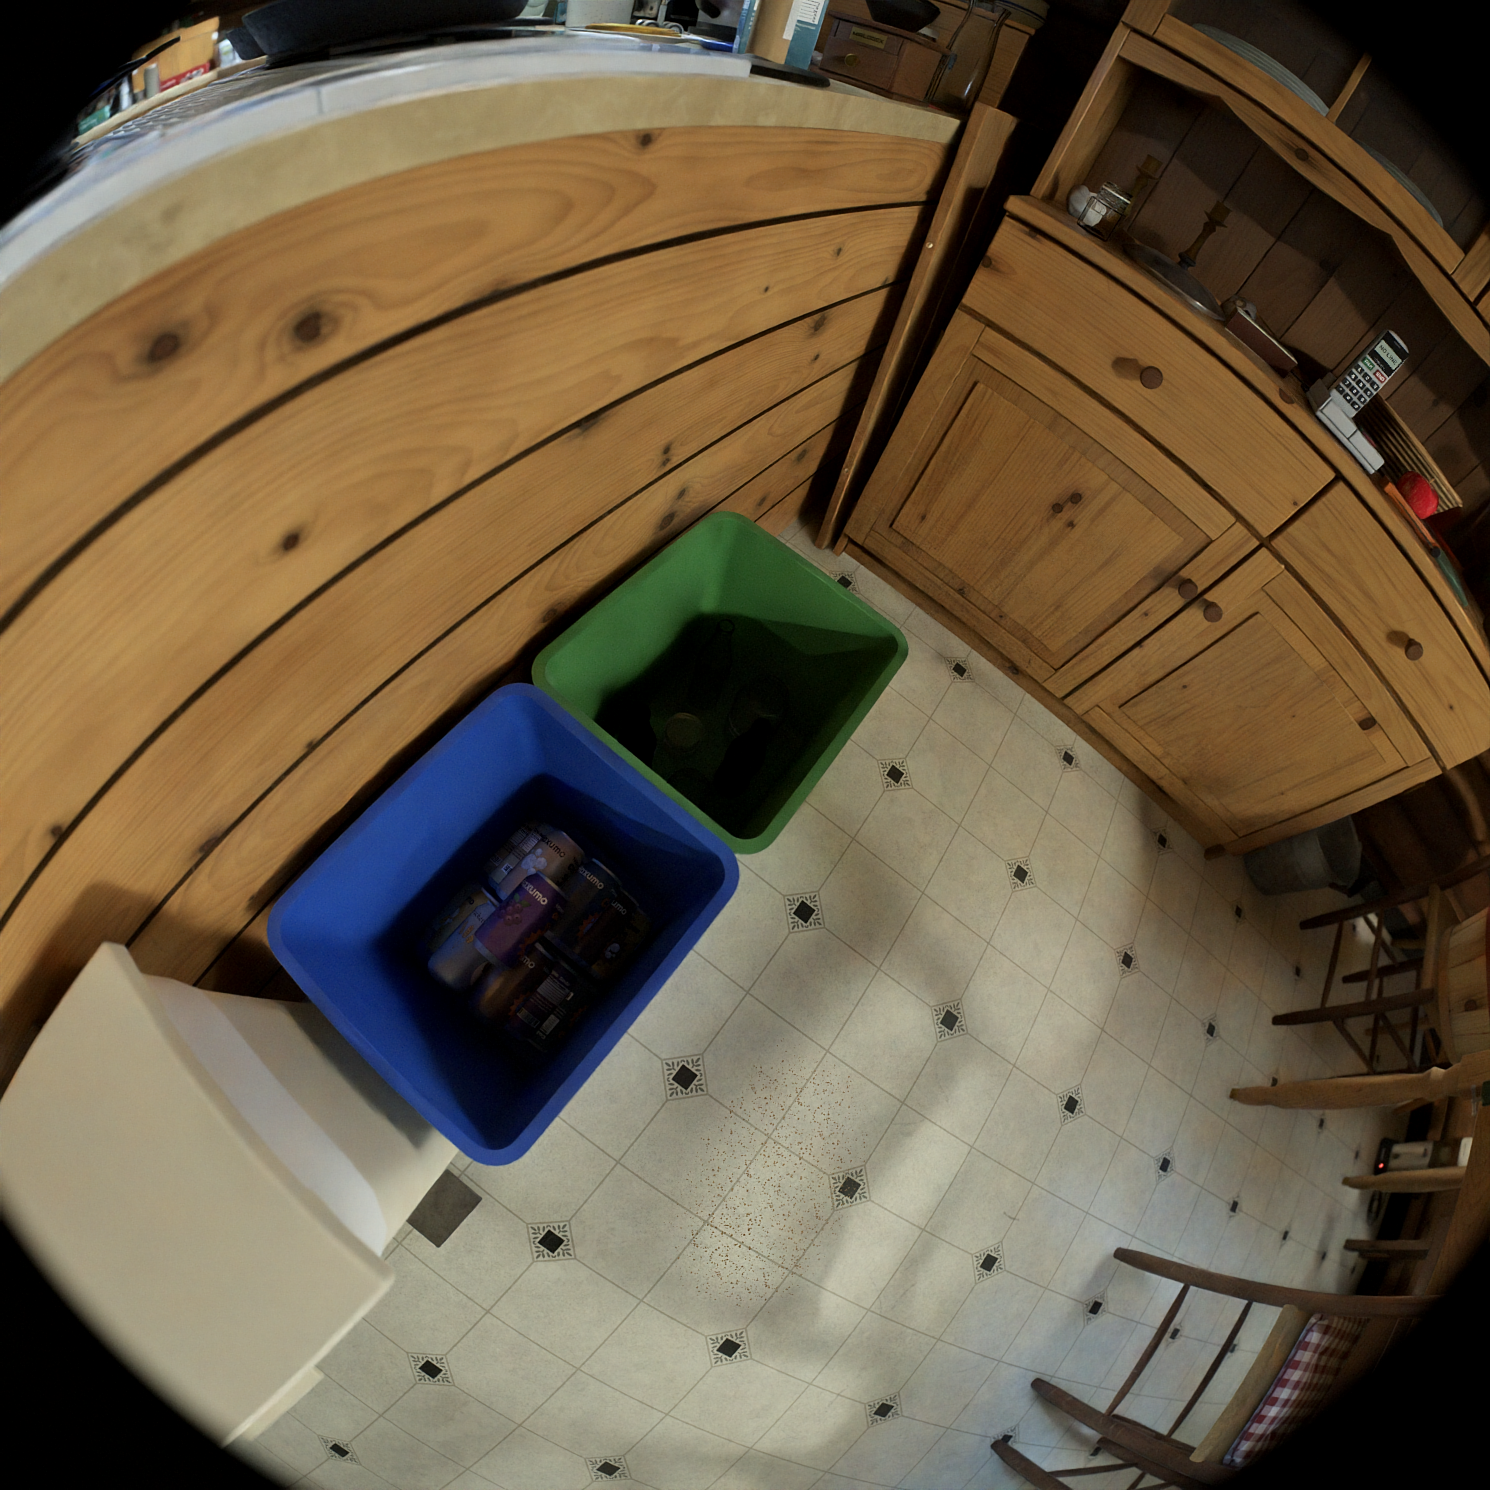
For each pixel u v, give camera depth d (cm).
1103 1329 66.5
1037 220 59.3
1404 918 121.5
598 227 34.1
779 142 39.6
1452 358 47.5
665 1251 66.5
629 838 76.8
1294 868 108.4
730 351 61.4
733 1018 85.2
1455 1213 25.5
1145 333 62.8
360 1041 43.8
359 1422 37.4
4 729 16.9
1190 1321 66.9
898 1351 62.9
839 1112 81.6
